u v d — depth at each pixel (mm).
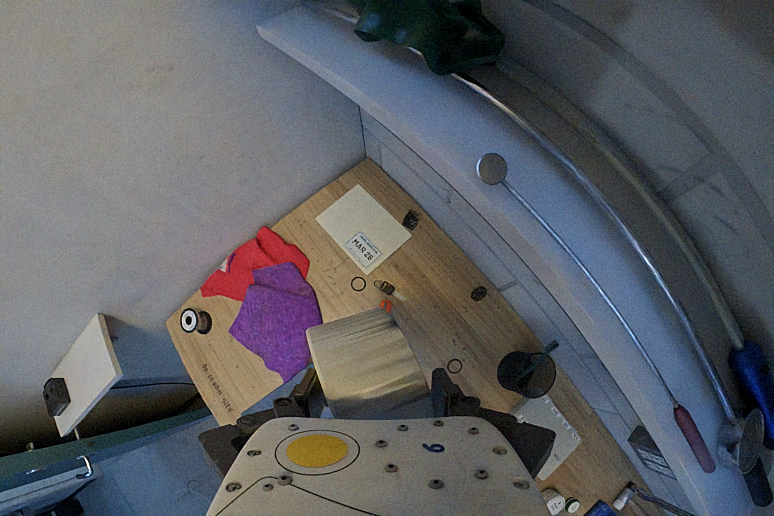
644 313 127
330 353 161
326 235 622
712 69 66
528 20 155
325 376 149
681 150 117
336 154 621
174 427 746
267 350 528
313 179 639
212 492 1121
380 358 160
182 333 559
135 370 628
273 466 64
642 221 146
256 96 356
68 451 301
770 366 85
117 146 239
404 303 573
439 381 150
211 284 583
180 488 1108
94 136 202
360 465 68
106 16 121
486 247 509
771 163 58
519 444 97
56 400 280
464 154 162
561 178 157
